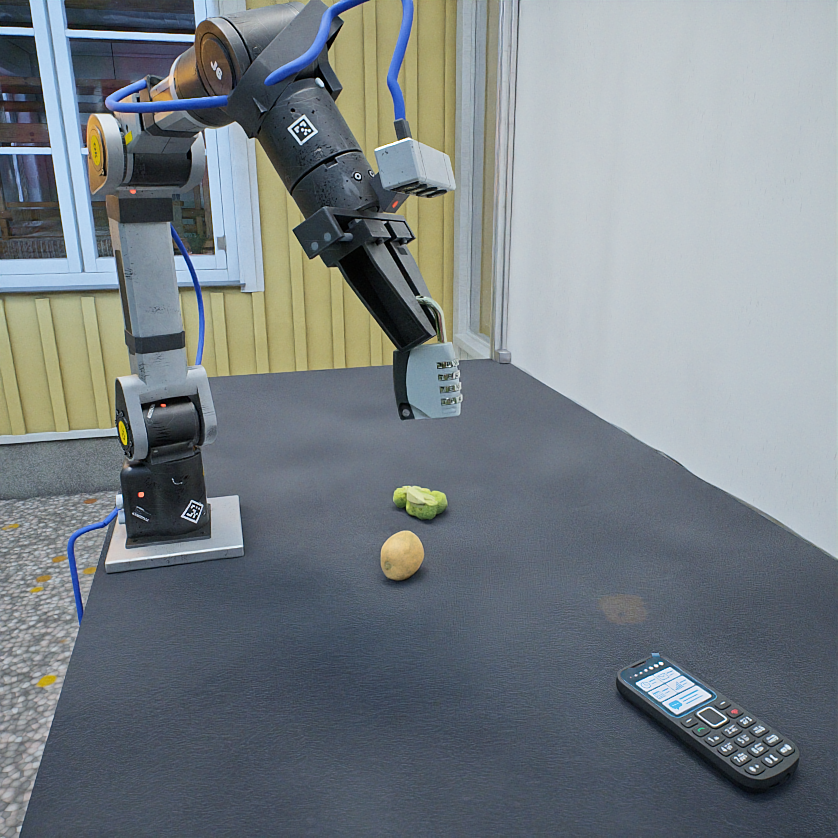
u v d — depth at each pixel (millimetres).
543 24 1373
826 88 766
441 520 889
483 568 779
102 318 2763
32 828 467
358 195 475
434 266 3003
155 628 675
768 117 841
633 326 1159
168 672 615
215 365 2914
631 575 765
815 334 809
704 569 777
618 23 1129
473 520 889
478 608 706
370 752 529
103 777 507
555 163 1365
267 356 2937
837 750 530
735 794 492
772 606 709
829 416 796
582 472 1035
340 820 472
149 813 478
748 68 865
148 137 637
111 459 2928
